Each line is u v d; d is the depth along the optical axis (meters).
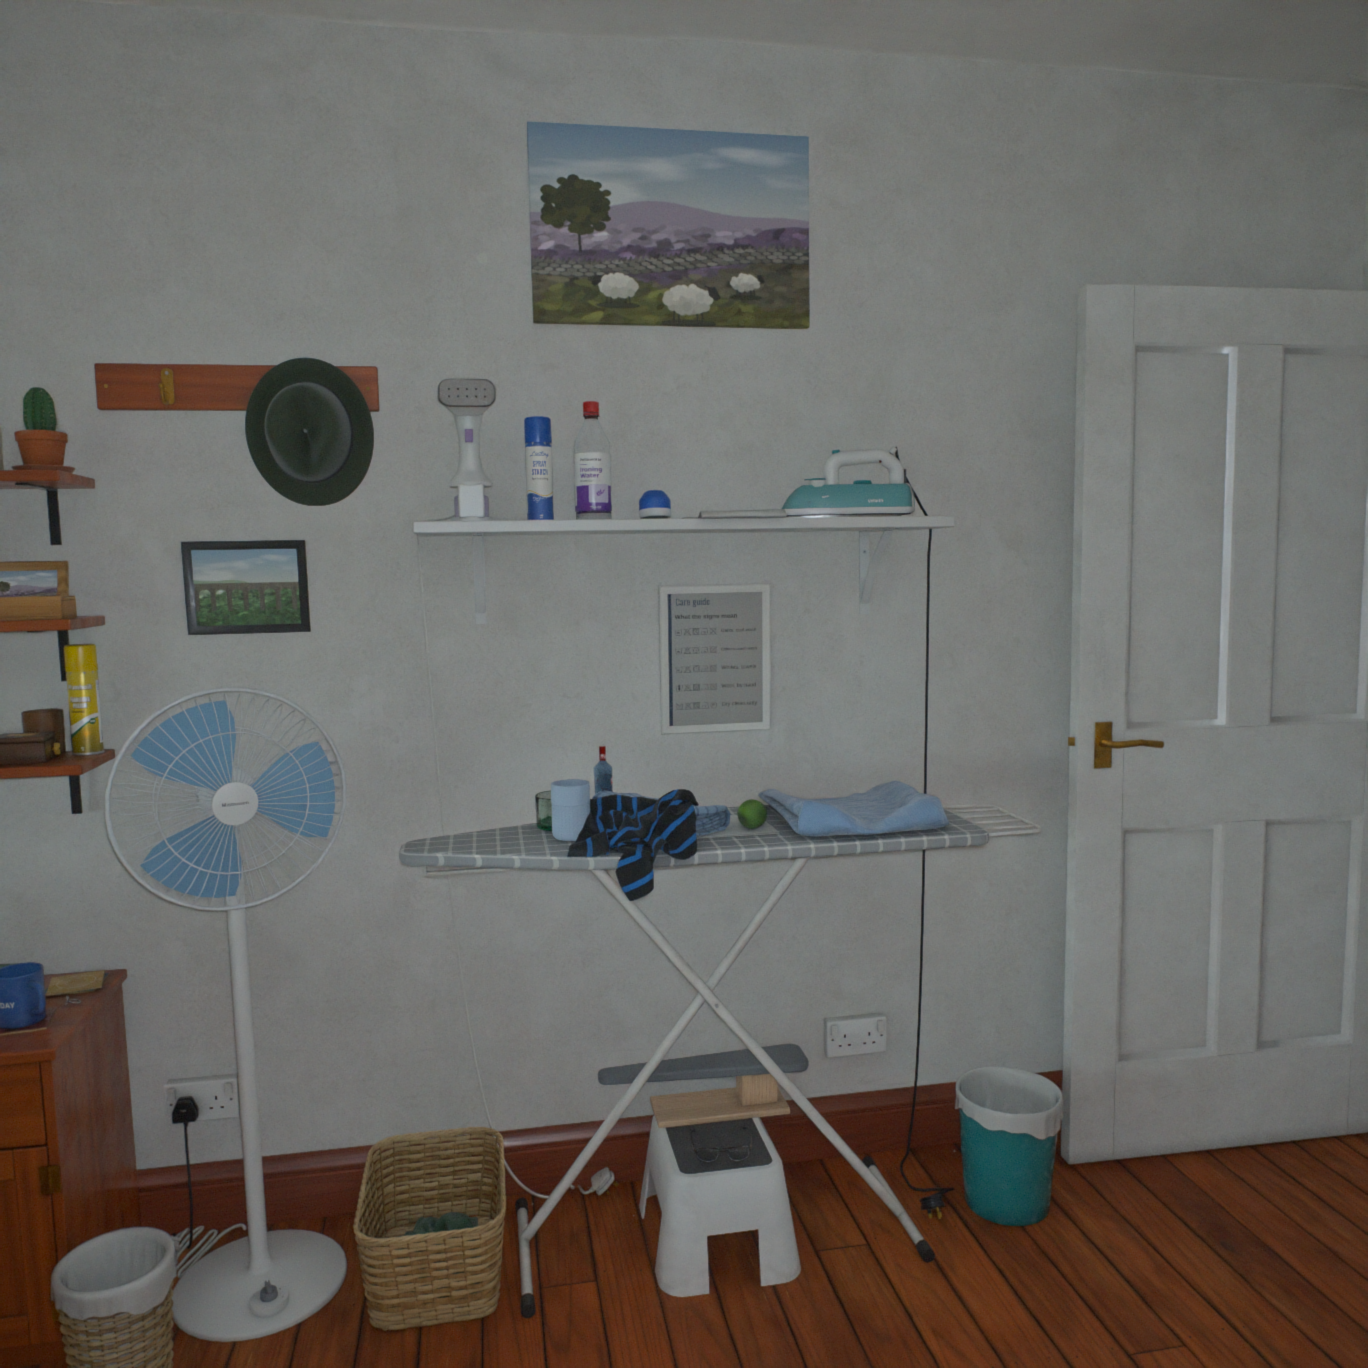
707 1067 2.338
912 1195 2.419
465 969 2.393
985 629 2.534
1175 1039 2.538
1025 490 2.517
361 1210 2.077
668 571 2.386
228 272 2.166
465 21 2.174
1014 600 2.539
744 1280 2.139
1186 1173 2.482
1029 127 2.432
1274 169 2.549
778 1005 2.534
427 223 2.224
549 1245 2.263
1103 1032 2.492
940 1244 2.242
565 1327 2.015
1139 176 2.491
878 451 2.313
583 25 2.209
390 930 2.355
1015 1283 2.114
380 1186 2.301
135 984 2.270
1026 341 2.481
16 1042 1.887
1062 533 2.544
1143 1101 2.526
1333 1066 2.592
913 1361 1.912
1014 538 2.524
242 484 2.210
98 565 2.176
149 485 2.179
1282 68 2.470
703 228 2.305
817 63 2.333
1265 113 2.531
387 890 2.345
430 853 2.038
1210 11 2.232
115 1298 1.770
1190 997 2.532
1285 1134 2.591
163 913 2.266
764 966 2.518
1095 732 2.409
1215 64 2.445
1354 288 2.618
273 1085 2.343
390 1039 2.378
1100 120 2.460
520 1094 2.444
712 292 2.322
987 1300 2.067
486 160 2.232
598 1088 2.476
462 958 2.389
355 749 2.303
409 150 2.204
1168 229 2.516
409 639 2.301
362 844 2.326
